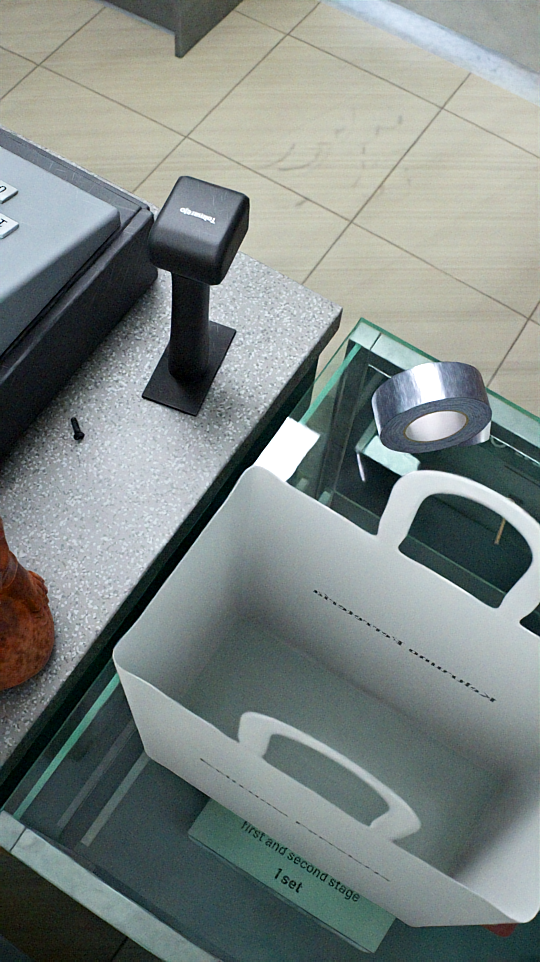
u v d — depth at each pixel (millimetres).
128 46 2458
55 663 830
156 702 565
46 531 880
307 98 2402
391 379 863
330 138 2348
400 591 613
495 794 798
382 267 2192
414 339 2116
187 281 823
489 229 2254
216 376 954
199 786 776
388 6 2562
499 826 702
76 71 2414
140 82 2404
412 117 2393
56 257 823
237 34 2492
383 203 2271
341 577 651
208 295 863
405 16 2548
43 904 1612
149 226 908
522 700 641
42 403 912
